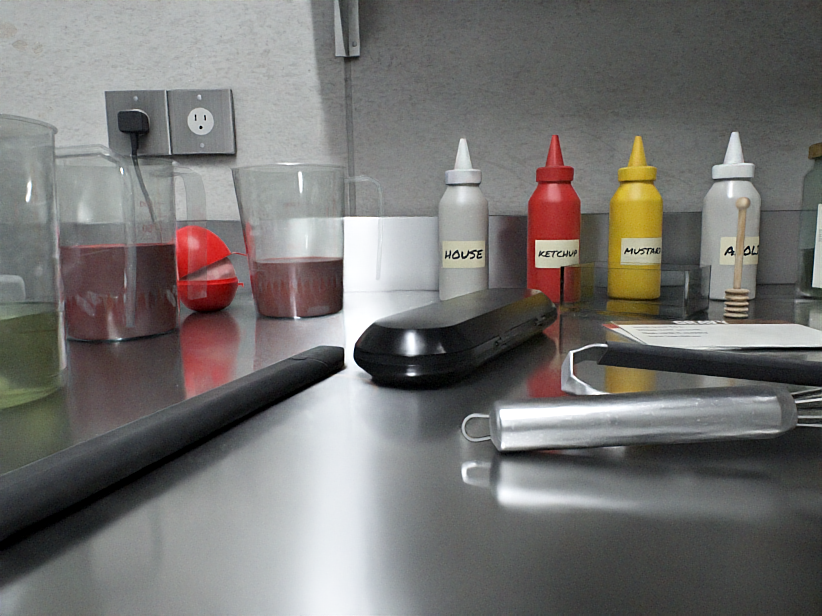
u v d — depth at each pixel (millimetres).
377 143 800
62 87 789
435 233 793
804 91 793
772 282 804
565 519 186
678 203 813
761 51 786
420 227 792
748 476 214
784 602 144
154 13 776
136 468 220
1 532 172
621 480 213
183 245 611
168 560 167
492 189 809
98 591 153
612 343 283
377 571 160
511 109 795
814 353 400
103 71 786
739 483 208
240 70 787
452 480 215
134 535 181
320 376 352
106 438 221
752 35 783
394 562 164
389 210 813
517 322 407
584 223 792
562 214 635
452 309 394
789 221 793
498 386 335
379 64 786
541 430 229
